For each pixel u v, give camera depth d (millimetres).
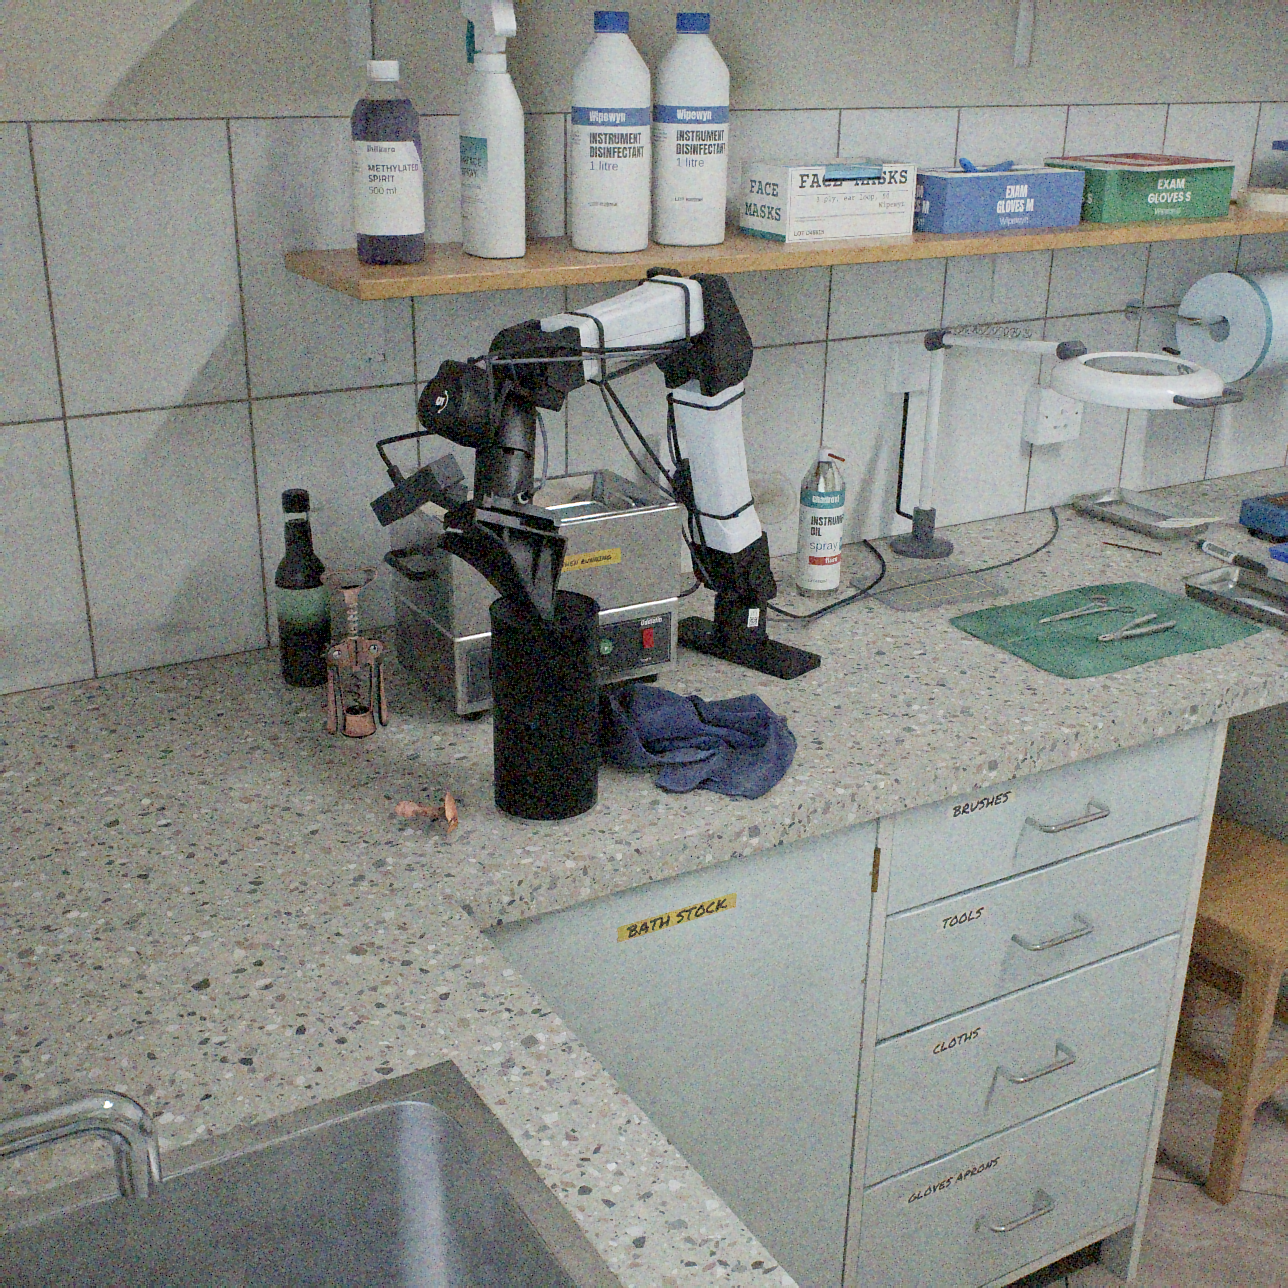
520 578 1458
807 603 2042
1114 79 2253
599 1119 1077
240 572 1822
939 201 1945
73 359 1651
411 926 1302
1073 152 2248
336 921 1308
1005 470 2386
